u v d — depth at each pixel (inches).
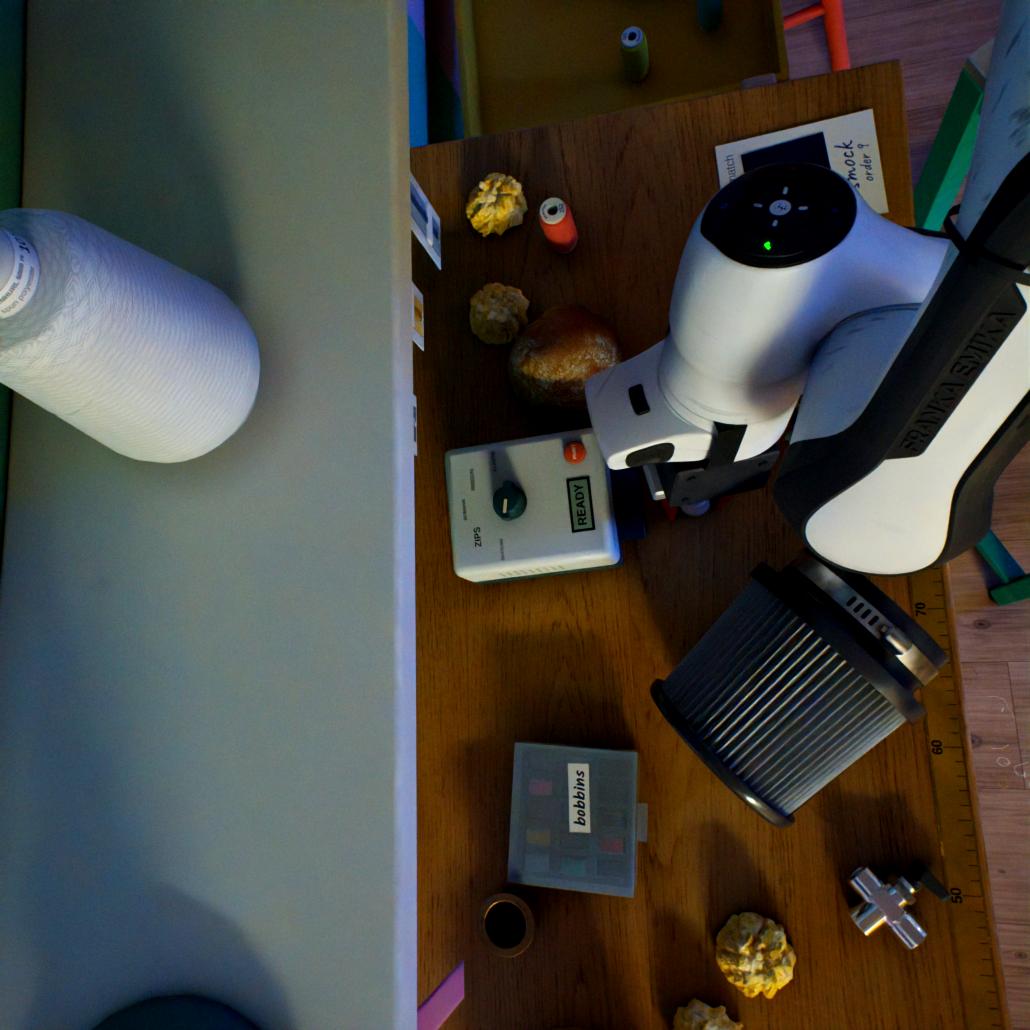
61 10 16.55
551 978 28.90
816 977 27.25
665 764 29.09
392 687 13.26
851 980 27.04
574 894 29.12
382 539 13.66
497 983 29.24
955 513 16.93
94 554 14.73
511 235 33.18
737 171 31.53
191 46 15.82
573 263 32.46
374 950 12.74
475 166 33.94
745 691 24.21
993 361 14.24
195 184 15.39
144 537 14.58
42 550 14.96
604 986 28.51
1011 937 57.22
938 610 27.97
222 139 15.41
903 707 23.49
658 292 31.58
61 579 14.79
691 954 28.09
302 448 14.20
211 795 13.64
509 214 32.59
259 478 14.29
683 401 22.16
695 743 24.13
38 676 14.61
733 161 31.62
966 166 35.50
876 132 30.73
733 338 19.29
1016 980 56.85
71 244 10.97
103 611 14.53
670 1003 28.02
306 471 14.12
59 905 13.91
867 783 27.71
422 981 29.78
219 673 13.92
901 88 30.78
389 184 14.57
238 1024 12.76
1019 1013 56.58
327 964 12.85
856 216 17.82
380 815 13.01
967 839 26.89
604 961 28.62
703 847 28.46
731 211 18.37
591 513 27.89
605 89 40.67
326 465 14.06
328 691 13.48
